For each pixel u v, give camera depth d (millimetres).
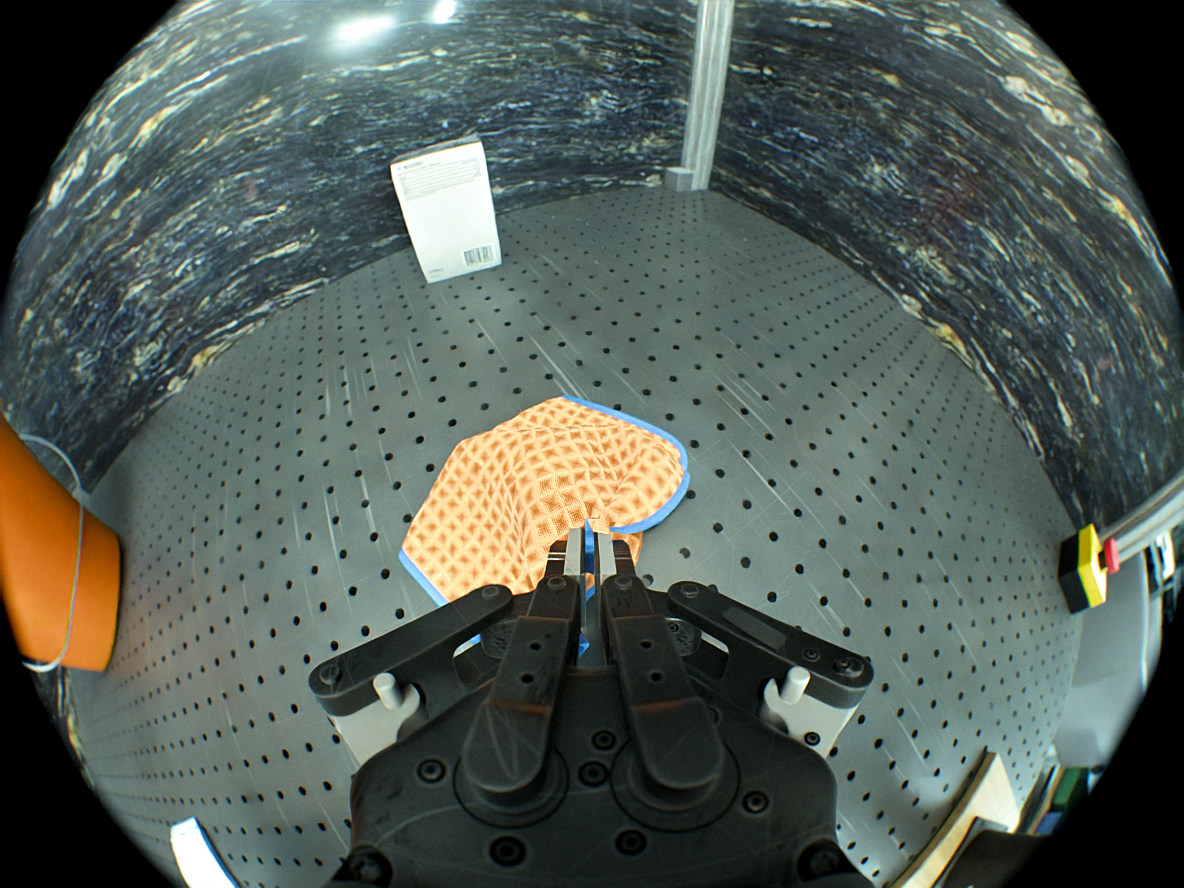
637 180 478
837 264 375
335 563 165
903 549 165
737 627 71
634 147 422
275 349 279
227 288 243
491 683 58
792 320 286
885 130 204
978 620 127
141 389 203
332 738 109
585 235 370
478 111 281
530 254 344
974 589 140
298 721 109
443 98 246
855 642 139
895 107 170
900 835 57
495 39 207
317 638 139
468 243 297
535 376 241
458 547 168
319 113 178
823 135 280
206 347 264
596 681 59
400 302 302
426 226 265
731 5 201
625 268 324
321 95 163
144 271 134
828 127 266
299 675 125
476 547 169
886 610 146
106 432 166
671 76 329
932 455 204
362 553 170
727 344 262
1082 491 125
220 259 214
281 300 310
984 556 152
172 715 73
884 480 194
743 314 286
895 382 248
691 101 374
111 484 173
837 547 171
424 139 277
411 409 226
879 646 135
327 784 93
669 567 170
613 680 59
